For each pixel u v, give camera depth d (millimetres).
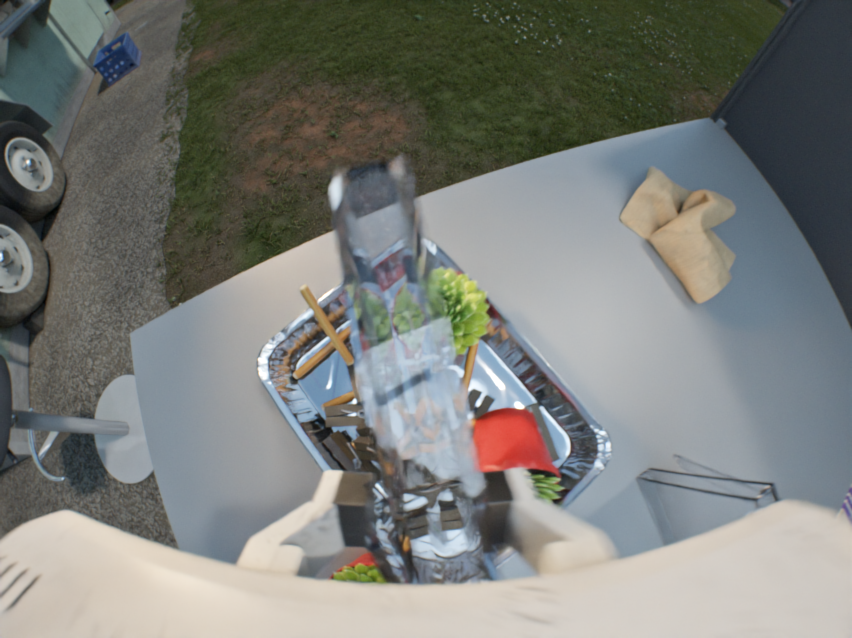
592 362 380
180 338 404
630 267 417
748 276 409
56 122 1587
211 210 1337
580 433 331
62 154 1665
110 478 967
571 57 1606
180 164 1455
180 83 1742
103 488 952
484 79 1514
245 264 1240
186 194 1381
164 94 1719
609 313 398
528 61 1585
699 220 357
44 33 1325
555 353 385
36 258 1190
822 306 385
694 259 370
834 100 265
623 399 364
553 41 1710
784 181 435
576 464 323
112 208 1400
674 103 1535
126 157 1530
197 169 1430
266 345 344
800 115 340
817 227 395
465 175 1335
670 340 383
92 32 1965
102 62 1698
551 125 1403
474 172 1339
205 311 415
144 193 1409
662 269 415
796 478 302
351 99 1513
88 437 1018
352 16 1836
